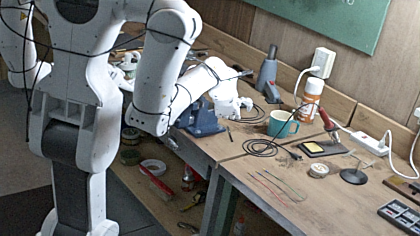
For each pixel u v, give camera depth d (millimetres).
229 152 1638
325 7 1879
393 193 1521
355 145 1781
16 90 3649
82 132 1213
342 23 1830
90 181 1347
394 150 1758
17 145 2978
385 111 1779
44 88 1228
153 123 1152
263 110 1944
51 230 1487
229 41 2415
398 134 1729
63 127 1258
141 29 2614
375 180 1580
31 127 1261
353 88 1880
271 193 1454
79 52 1153
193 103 1625
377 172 1627
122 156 2581
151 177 2433
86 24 1118
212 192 1707
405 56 1654
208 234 1818
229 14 2400
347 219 1377
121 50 2367
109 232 1508
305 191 1482
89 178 1346
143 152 2740
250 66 2329
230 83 1431
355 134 1808
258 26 2247
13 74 1307
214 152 1628
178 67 1100
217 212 1769
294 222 1341
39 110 1279
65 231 1477
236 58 2402
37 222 2375
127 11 1077
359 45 1790
